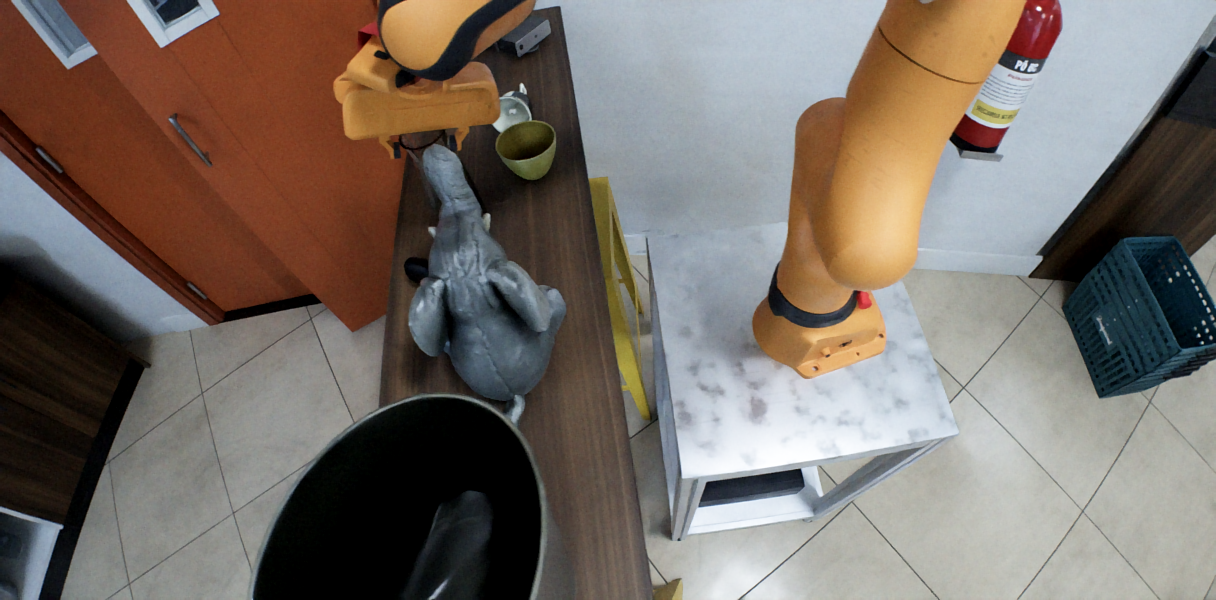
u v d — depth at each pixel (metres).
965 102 0.391
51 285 1.741
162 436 1.890
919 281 1.866
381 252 1.802
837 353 0.805
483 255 0.560
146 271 1.773
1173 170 1.203
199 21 0.964
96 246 1.618
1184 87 0.971
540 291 0.645
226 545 1.632
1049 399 1.560
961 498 1.454
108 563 1.613
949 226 1.678
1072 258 1.660
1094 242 1.562
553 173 0.898
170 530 1.674
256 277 2.003
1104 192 1.359
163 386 2.020
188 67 1.028
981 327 1.736
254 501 1.712
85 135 1.263
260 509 1.695
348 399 1.889
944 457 1.529
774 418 0.776
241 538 1.645
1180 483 1.310
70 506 1.654
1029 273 1.796
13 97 1.074
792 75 1.292
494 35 0.467
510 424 0.362
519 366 0.627
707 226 1.883
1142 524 1.281
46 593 1.477
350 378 1.934
